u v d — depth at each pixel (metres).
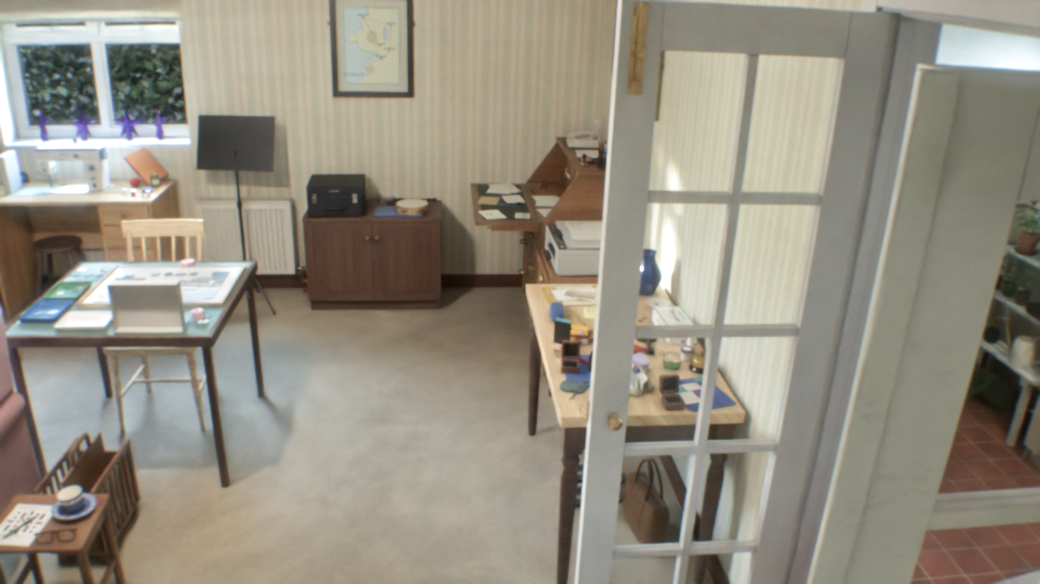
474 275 5.559
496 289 5.577
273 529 3.156
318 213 4.895
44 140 5.031
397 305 5.193
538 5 4.933
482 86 5.092
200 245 3.883
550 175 5.282
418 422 3.945
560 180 5.300
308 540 3.105
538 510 3.337
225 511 3.244
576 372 2.841
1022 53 3.982
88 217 5.128
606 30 4.937
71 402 3.975
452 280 5.558
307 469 3.544
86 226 5.149
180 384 4.197
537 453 3.730
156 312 3.129
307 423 3.897
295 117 5.060
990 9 1.405
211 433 3.777
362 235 4.951
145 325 3.145
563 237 4.174
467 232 5.453
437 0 4.869
